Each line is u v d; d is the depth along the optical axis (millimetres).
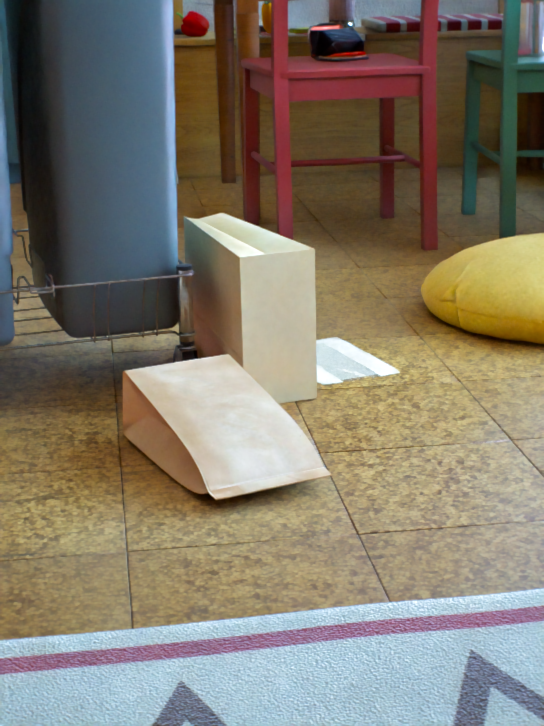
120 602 1578
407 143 4612
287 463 1889
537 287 2559
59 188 2169
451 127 4616
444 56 4542
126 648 1461
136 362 2504
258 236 2317
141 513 1827
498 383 2338
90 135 2144
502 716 1317
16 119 2449
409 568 1648
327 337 2638
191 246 2445
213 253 2306
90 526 1789
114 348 2595
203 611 1552
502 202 3377
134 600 1582
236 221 2428
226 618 1534
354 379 2377
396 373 2406
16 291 2150
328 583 1614
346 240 3514
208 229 2353
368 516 1802
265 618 1521
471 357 2489
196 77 4453
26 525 1796
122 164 2173
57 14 2076
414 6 4877
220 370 2081
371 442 2071
